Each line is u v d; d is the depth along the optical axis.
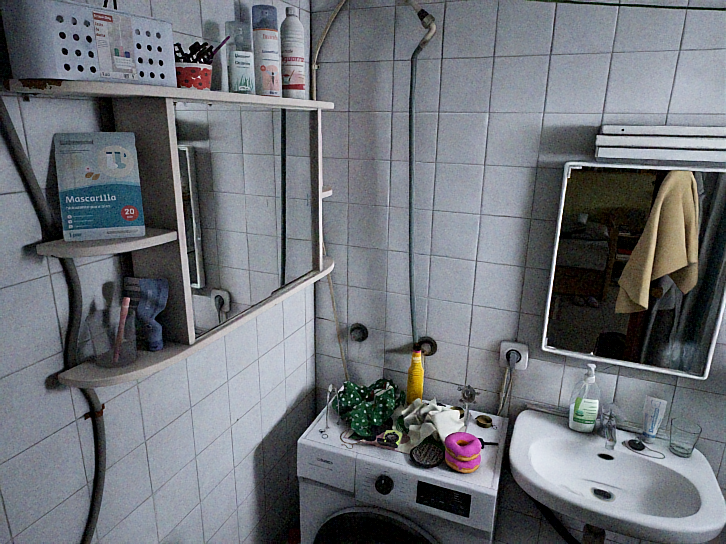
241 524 1.570
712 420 1.401
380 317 1.750
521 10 1.324
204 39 1.146
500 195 1.473
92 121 0.908
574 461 1.448
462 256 1.570
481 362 1.640
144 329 0.973
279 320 1.627
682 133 1.213
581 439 1.448
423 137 1.519
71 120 0.870
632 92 1.271
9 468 0.847
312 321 1.853
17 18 0.691
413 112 1.464
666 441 1.445
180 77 0.965
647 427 1.428
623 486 1.393
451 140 1.488
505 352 1.579
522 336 1.560
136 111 0.900
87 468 0.996
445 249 1.587
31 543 0.904
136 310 1.011
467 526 1.331
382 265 1.693
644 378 1.445
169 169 0.904
